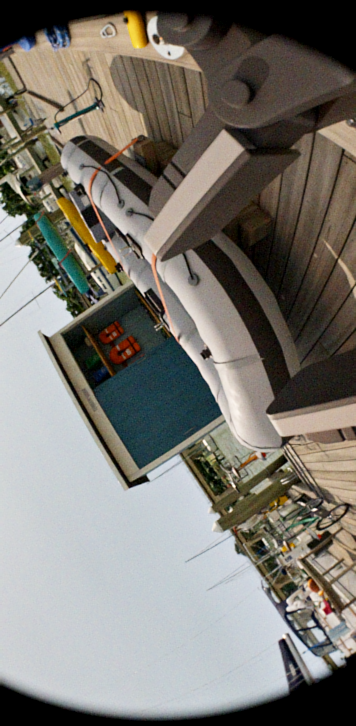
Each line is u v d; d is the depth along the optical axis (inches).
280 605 256.27
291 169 46.09
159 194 2.48
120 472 168.10
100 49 20.68
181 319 101.40
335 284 57.56
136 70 56.36
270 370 54.49
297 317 82.40
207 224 2.57
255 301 54.02
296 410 2.49
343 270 52.33
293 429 2.64
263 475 339.65
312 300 69.98
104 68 65.83
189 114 57.89
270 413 2.81
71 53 69.65
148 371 185.39
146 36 14.76
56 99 126.54
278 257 72.17
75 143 77.27
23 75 135.73
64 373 192.70
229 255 55.86
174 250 2.75
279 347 53.87
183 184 2.06
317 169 40.45
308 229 54.45
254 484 339.19
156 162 75.45
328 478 134.46
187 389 178.24
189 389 178.04
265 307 54.61
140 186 64.77
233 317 54.62
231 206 2.44
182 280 59.78
